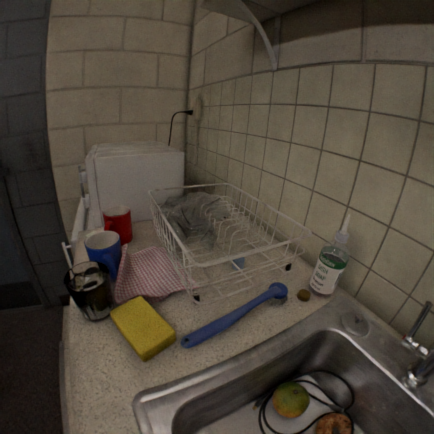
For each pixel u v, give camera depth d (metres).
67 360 0.934
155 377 0.264
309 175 0.521
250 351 0.315
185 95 1.140
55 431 0.556
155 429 0.191
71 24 0.679
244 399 0.334
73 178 1.039
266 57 0.560
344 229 0.385
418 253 0.295
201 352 0.313
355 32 0.305
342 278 0.464
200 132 1.065
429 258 0.275
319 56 0.406
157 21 0.868
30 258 1.064
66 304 1.303
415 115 0.261
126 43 0.860
